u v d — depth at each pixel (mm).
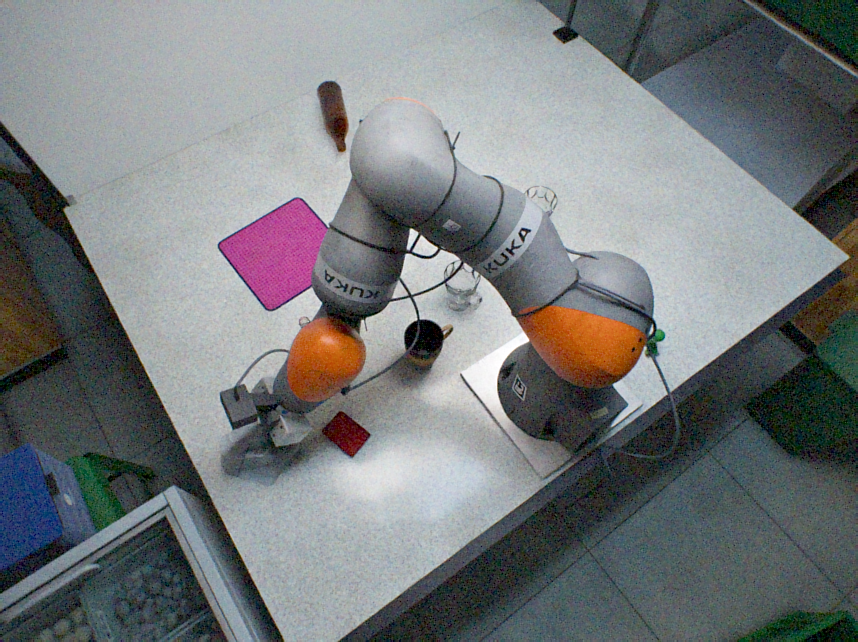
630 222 1490
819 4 1716
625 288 868
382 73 1737
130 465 1873
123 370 2212
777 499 2008
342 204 868
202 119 1557
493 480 1189
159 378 1286
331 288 866
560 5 3227
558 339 853
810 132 2486
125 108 1407
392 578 1103
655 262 1435
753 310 1375
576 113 1666
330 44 1614
